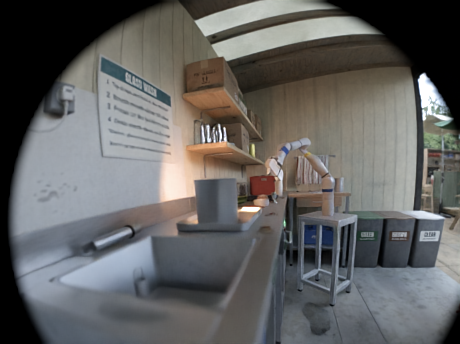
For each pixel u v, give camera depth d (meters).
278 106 2.721
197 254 0.719
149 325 0.266
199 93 1.169
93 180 0.641
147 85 0.871
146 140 0.891
